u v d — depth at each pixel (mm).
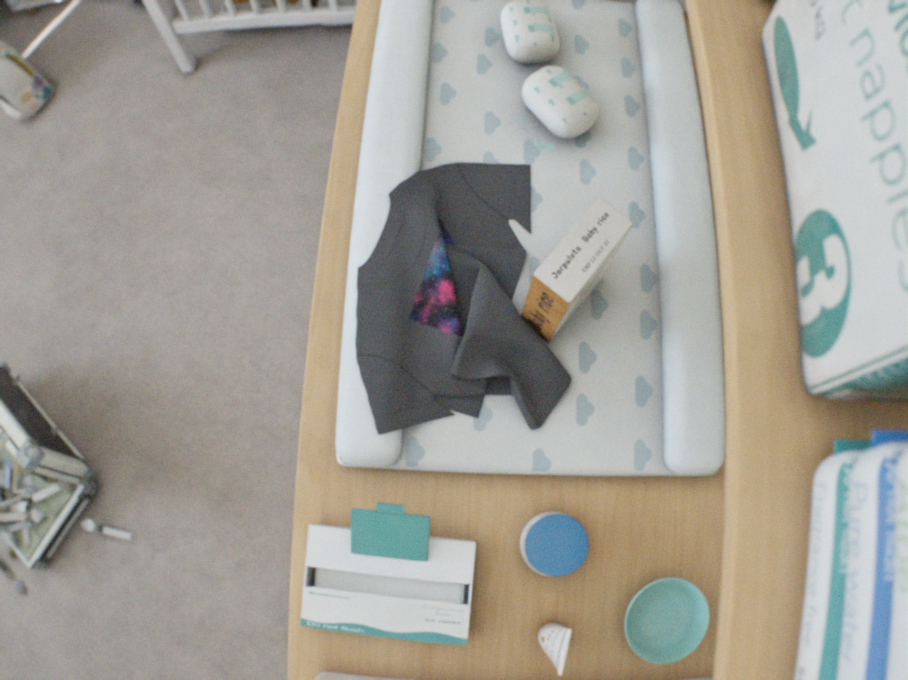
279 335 1773
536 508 796
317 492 800
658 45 890
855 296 327
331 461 809
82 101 1967
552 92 834
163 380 1742
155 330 1776
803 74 382
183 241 1838
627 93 903
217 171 1891
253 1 1675
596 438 790
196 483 1678
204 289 1804
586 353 814
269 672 1562
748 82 460
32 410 1540
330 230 879
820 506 361
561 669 642
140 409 1723
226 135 1920
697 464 756
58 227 1854
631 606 725
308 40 2003
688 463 756
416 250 809
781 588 375
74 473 1503
